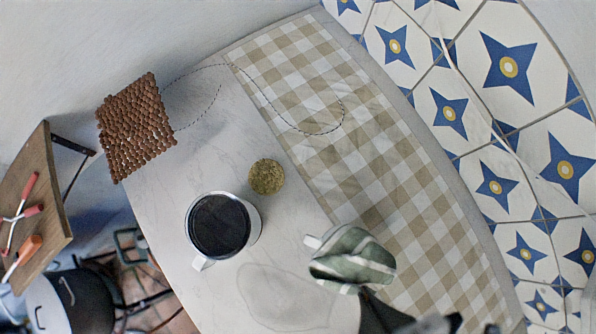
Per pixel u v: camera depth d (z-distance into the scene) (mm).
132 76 385
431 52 320
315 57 464
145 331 1102
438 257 394
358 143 431
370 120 440
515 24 167
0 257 324
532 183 257
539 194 249
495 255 394
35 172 254
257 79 453
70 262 821
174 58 421
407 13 309
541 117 203
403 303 378
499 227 369
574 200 184
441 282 385
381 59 442
